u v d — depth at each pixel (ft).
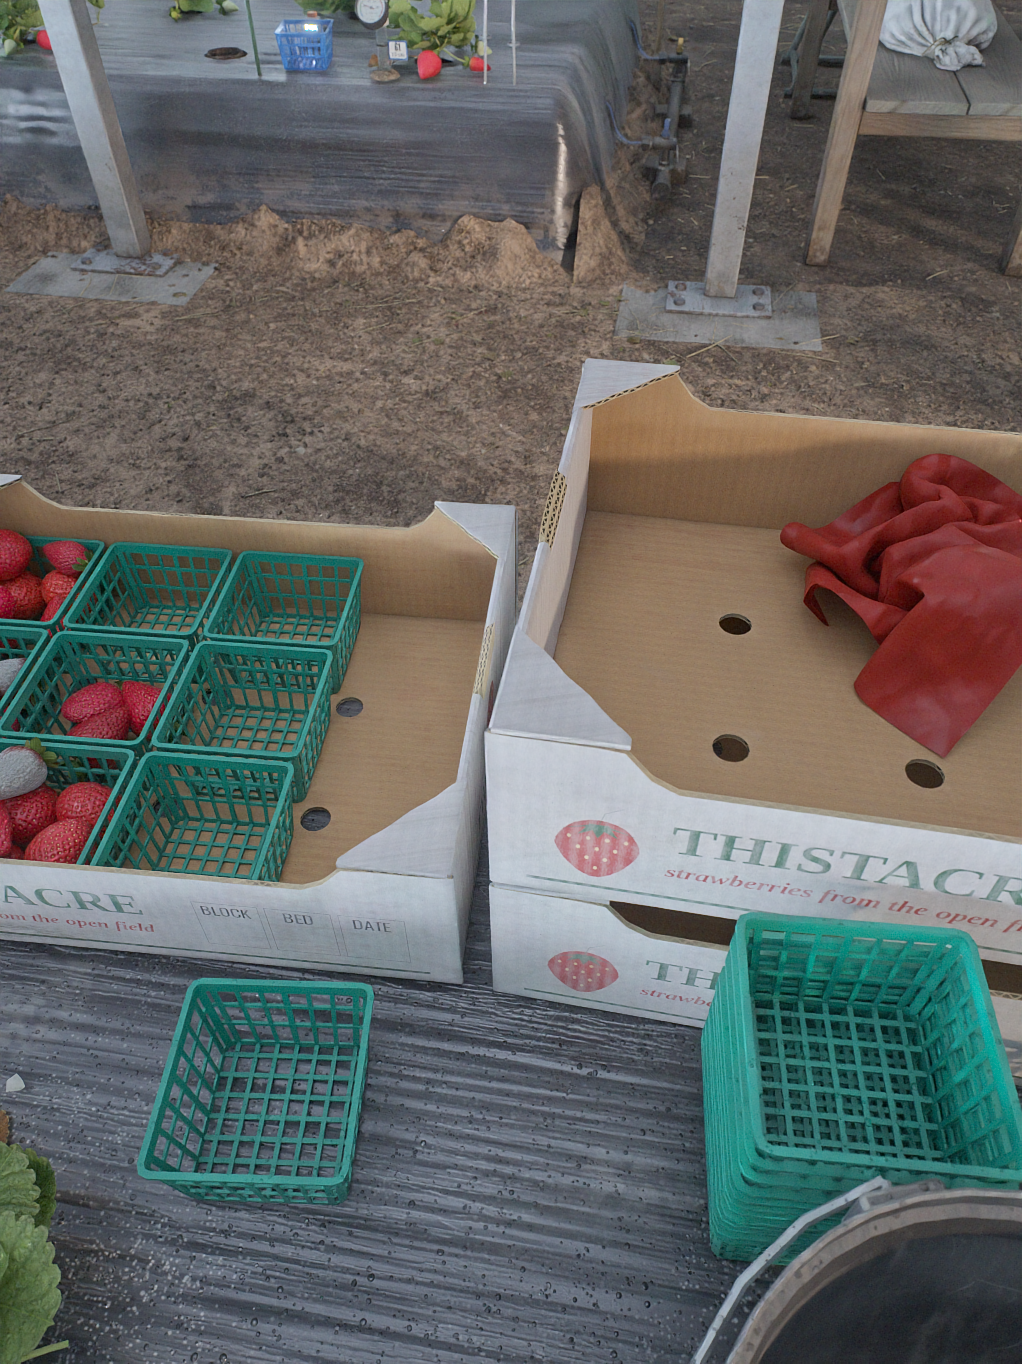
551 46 6.840
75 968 2.045
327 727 2.464
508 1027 1.945
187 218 6.789
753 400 5.444
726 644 2.078
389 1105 1.843
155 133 6.584
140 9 7.624
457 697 2.547
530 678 1.464
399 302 6.291
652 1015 1.934
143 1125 1.826
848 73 5.843
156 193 6.764
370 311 6.214
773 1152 1.218
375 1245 1.682
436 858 1.734
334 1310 1.620
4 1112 1.836
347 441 5.176
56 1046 1.930
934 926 1.542
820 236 6.512
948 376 5.581
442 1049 1.915
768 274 6.588
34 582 2.682
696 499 2.336
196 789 2.311
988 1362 1.343
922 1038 1.517
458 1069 1.888
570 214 6.485
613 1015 1.961
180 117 6.509
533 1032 1.938
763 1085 1.475
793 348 5.841
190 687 2.334
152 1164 1.778
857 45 5.740
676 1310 1.614
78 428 5.269
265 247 6.646
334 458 5.075
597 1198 1.730
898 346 5.815
